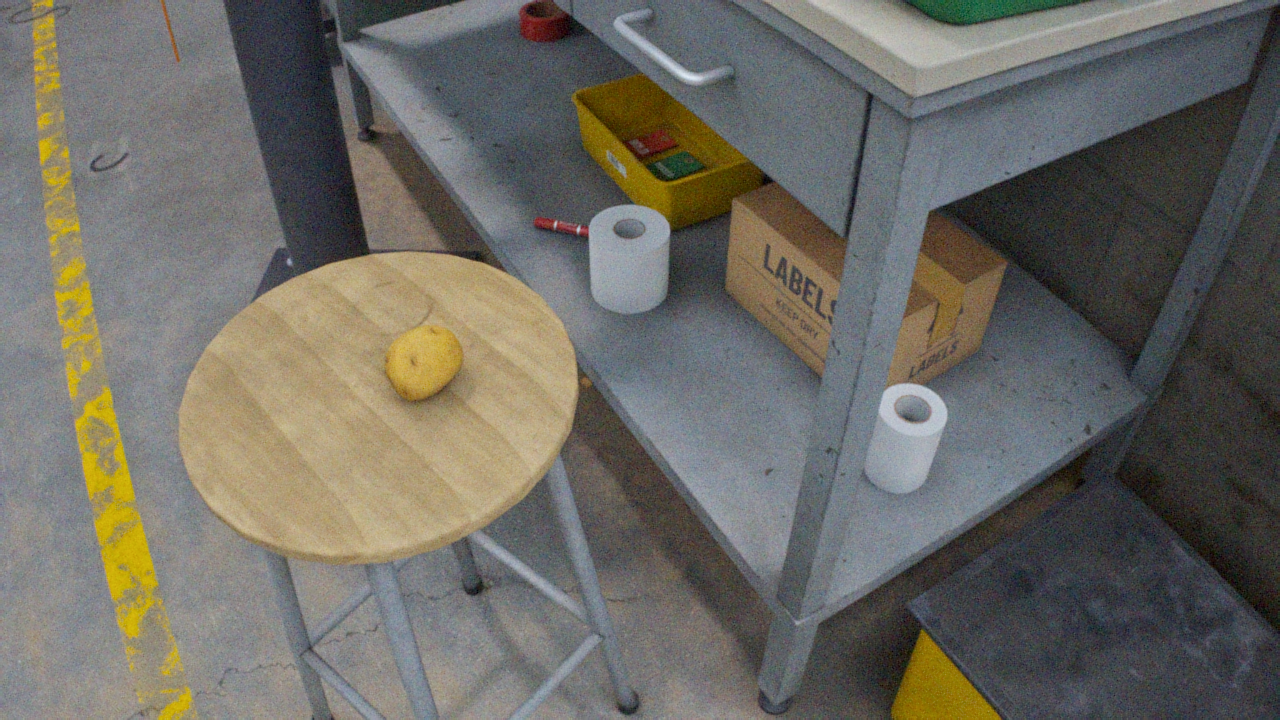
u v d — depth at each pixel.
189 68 2.372
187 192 1.964
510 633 1.259
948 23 0.575
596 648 1.246
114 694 1.151
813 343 1.241
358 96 2.019
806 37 0.617
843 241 1.206
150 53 2.447
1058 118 0.757
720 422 1.201
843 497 0.867
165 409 1.522
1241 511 1.241
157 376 1.575
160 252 1.817
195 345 1.631
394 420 0.705
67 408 1.514
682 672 1.224
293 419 0.703
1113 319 1.350
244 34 1.208
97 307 1.699
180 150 2.084
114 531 1.341
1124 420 1.233
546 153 1.620
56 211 1.921
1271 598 1.229
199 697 1.162
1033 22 0.585
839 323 0.737
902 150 0.602
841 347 0.747
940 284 1.151
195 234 1.859
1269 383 1.137
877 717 1.178
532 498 1.420
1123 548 1.047
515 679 1.210
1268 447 1.168
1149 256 1.252
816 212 0.712
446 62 1.852
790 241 1.203
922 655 1.039
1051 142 0.774
